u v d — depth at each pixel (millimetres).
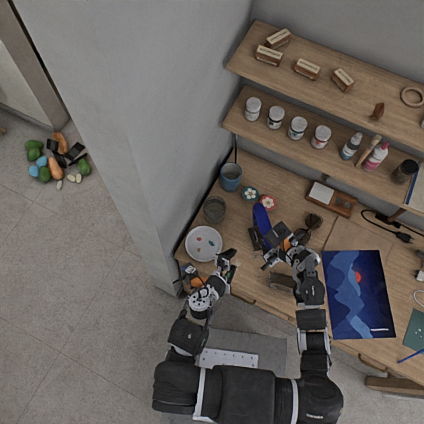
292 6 941
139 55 578
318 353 1044
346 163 1153
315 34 977
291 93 943
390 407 1946
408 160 1075
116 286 2144
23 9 491
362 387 1977
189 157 1087
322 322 1065
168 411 838
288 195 1524
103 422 1904
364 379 1991
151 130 748
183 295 2131
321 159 1157
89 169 2350
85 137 761
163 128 802
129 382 1970
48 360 2002
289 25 990
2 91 2306
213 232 1458
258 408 818
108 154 780
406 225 1486
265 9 984
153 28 581
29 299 2112
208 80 936
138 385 1966
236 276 1406
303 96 934
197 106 948
